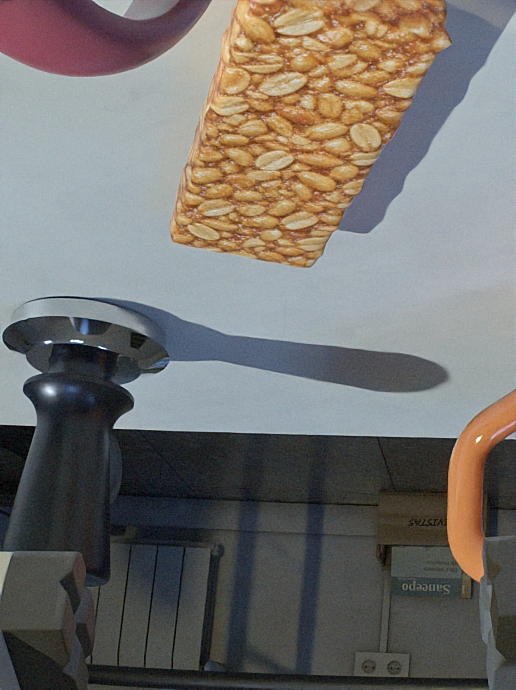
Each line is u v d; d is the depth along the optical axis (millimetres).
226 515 3616
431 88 287
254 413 523
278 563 3543
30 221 372
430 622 3390
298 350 451
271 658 3438
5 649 161
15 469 2888
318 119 278
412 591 3394
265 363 466
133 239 378
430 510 3339
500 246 359
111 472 3115
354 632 3421
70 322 420
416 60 253
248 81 266
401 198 338
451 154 314
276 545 3566
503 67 276
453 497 412
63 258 395
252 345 451
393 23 244
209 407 521
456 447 419
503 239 355
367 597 3454
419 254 369
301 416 521
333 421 523
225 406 518
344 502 3540
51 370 436
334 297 404
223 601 3530
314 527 3550
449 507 413
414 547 3409
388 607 3418
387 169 324
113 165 336
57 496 408
